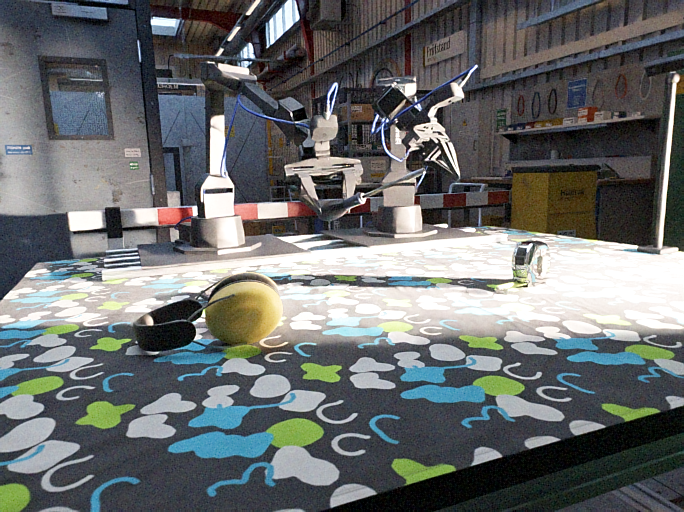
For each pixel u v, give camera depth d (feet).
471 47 22.575
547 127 18.001
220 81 3.763
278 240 4.701
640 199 15.202
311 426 1.474
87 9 9.763
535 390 1.673
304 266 3.878
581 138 17.775
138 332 2.090
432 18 24.899
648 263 3.661
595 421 1.469
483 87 22.125
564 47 18.276
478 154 22.270
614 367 1.846
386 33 30.350
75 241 10.401
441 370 1.850
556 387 1.692
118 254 4.487
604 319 2.402
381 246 4.252
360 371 1.859
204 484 1.220
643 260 3.774
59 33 9.794
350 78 35.750
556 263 3.744
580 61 17.306
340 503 1.137
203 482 1.228
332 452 1.338
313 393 1.688
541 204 9.117
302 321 2.484
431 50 25.919
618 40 16.324
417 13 26.937
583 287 3.015
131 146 10.529
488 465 1.288
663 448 1.657
